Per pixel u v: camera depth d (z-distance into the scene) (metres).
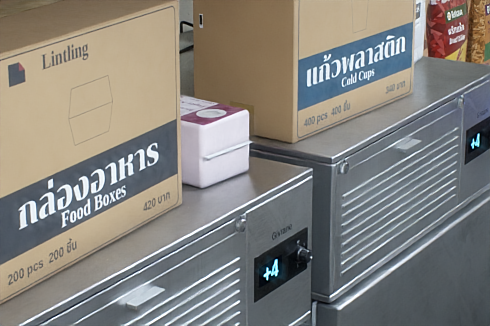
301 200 1.888
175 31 1.670
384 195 2.133
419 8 2.478
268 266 1.832
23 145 1.430
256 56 2.013
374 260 2.142
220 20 2.039
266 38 1.993
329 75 2.063
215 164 1.817
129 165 1.623
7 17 1.557
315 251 2.014
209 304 1.719
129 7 1.614
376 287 2.130
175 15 1.664
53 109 1.468
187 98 1.911
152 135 1.659
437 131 2.278
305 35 1.985
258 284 1.818
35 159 1.453
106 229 1.599
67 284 1.495
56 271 1.520
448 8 2.974
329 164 1.959
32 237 1.470
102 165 1.571
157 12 1.626
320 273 2.019
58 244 1.516
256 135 2.054
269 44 1.992
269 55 1.997
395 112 2.187
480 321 2.585
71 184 1.520
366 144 2.041
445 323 2.423
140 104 1.624
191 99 1.906
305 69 2.002
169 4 1.648
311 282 2.033
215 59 2.064
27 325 1.402
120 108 1.586
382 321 2.174
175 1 1.661
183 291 1.653
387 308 2.182
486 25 3.159
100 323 1.517
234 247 1.749
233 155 1.846
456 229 2.392
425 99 2.266
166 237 1.636
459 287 2.454
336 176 1.974
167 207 1.719
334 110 2.095
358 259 2.088
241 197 1.780
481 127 2.449
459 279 2.447
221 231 1.714
